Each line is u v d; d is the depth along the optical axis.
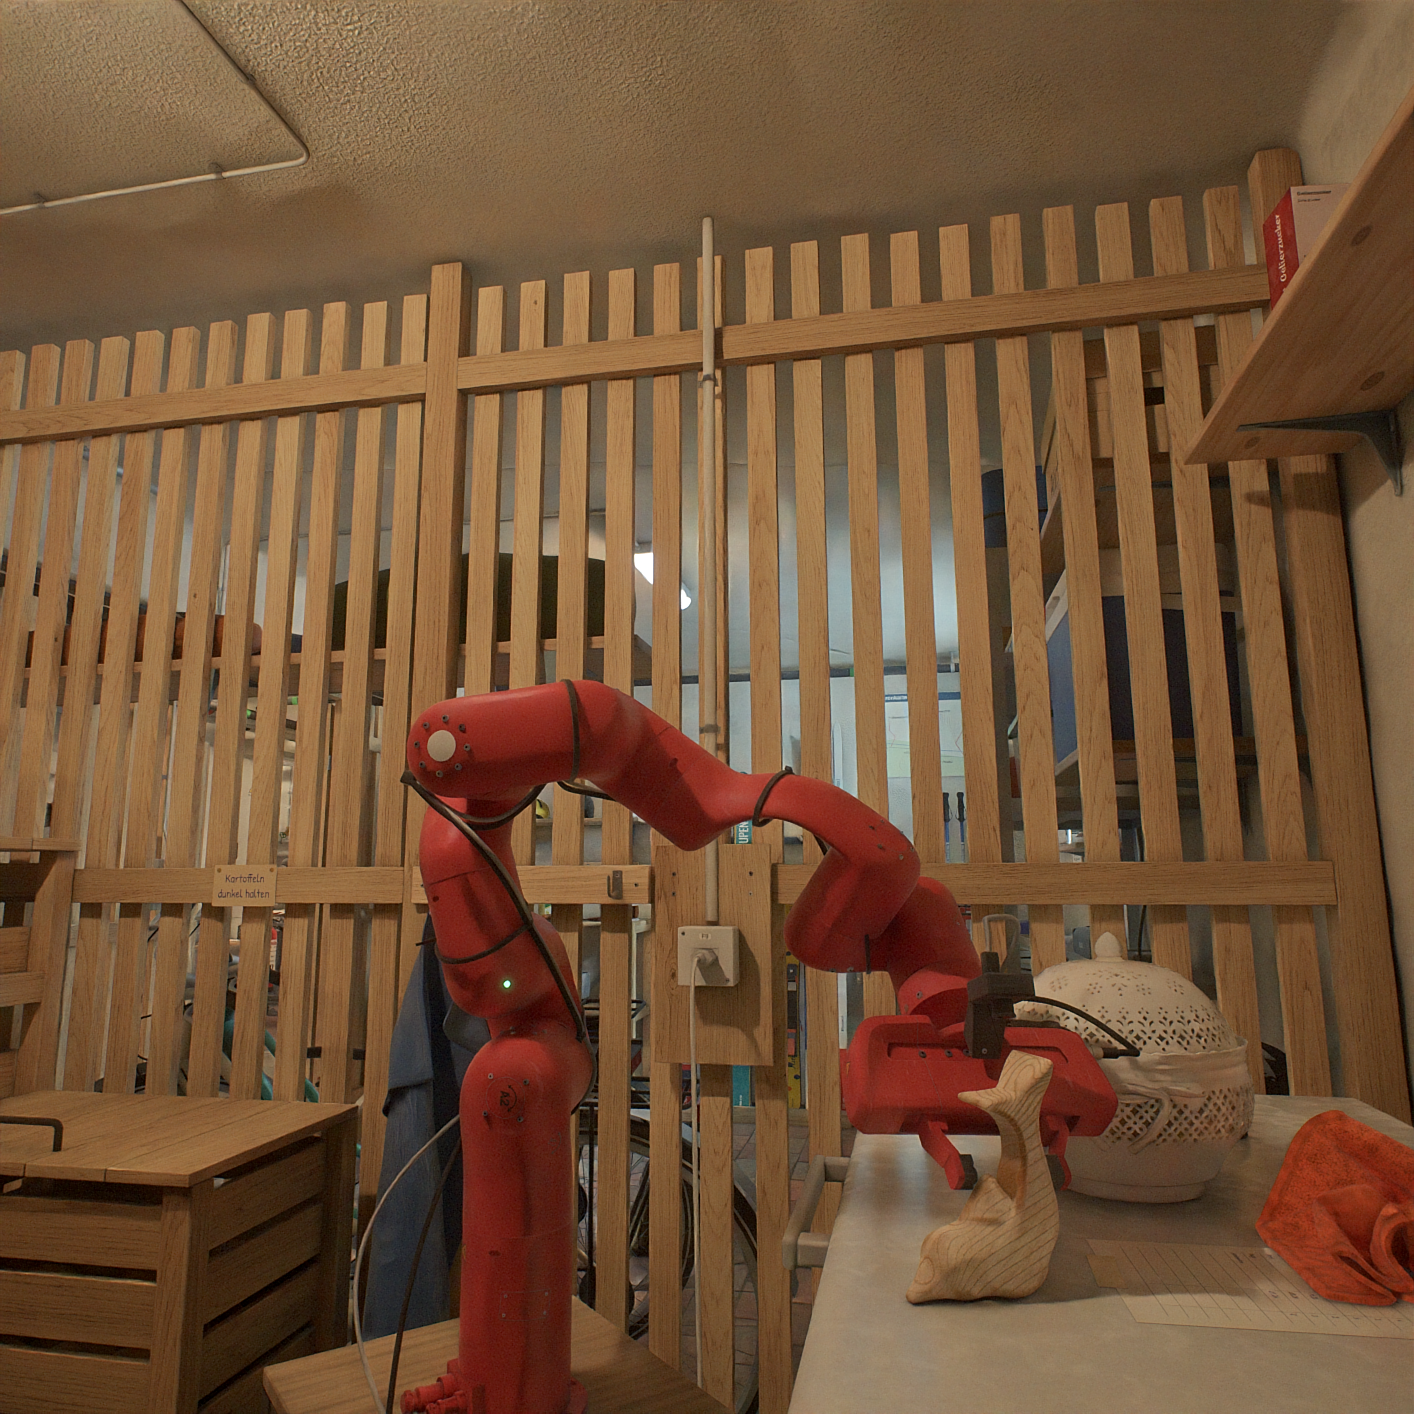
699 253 1.837
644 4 1.311
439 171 1.620
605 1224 1.537
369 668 1.787
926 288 1.946
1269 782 1.445
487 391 1.814
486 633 1.742
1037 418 2.497
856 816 0.820
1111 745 1.498
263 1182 1.357
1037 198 1.688
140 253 1.830
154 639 1.883
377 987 1.677
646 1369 0.934
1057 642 1.886
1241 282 1.544
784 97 1.469
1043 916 1.479
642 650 1.740
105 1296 1.194
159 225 1.753
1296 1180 0.806
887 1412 0.523
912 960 0.816
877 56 1.397
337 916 1.713
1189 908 2.404
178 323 2.057
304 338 1.924
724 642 1.650
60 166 1.609
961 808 4.999
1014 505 1.588
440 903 0.899
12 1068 1.707
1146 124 1.521
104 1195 1.588
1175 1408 0.526
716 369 1.734
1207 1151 0.840
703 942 1.481
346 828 1.737
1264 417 1.313
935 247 1.820
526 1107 0.847
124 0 1.303
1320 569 1.452
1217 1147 0.842
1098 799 1.490
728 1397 1.461
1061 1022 0.884
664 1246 1.514
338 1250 1.474
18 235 1.775
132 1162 1.223
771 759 1.602
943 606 4.232
